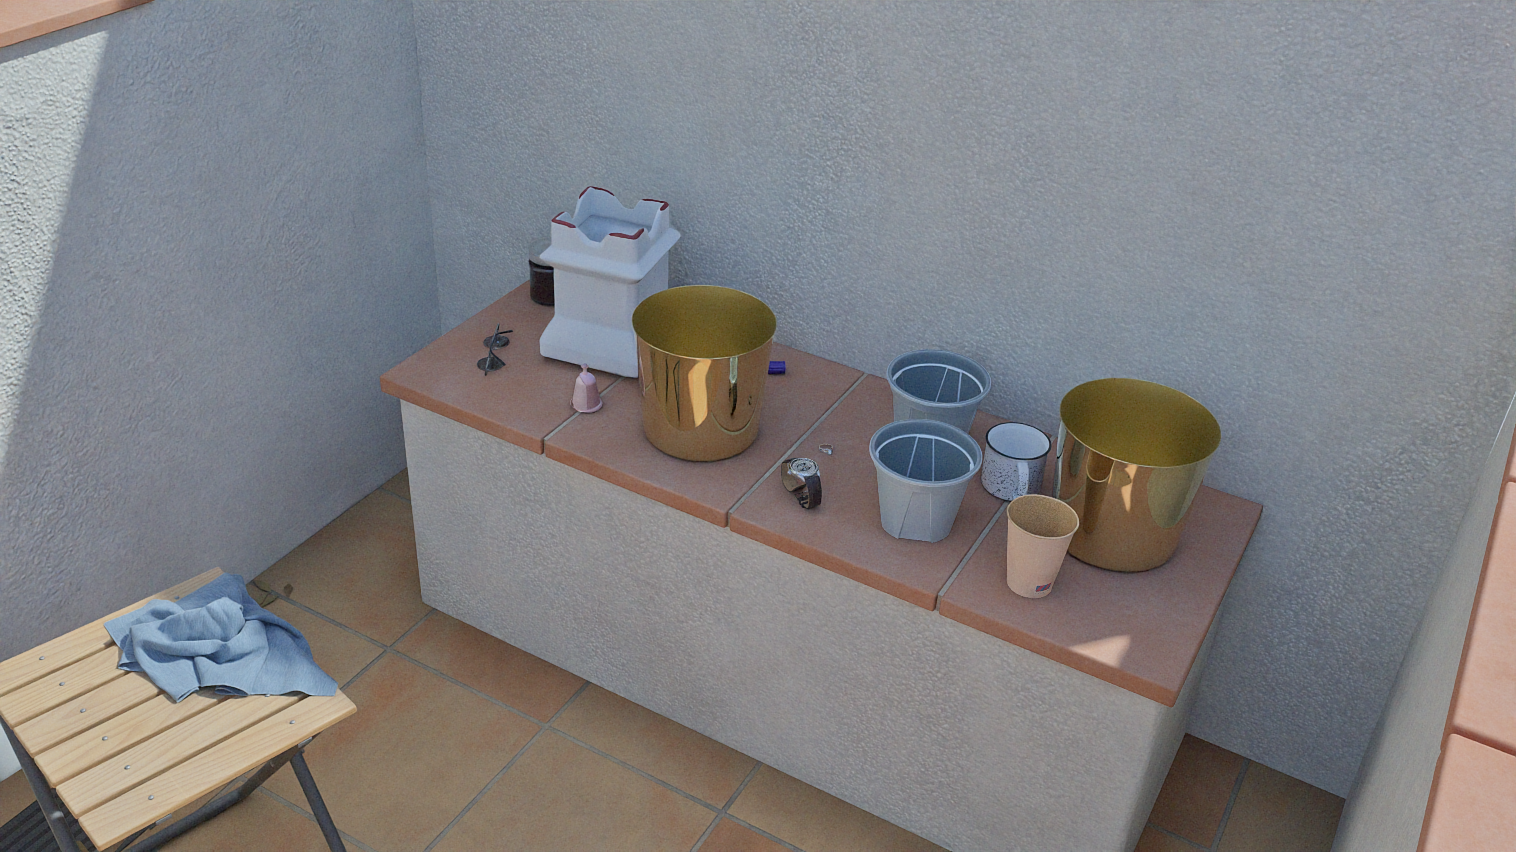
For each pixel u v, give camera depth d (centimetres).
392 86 241.3
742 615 206.2
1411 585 197.1
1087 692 180.3
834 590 194.3
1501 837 80.6
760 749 218.9
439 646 238.0
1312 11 168.5
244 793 207.5
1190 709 222.0
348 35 228.6
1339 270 181.2
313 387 247.9
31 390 197.6
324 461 256.8
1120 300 198.6
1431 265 175.4
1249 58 174.5
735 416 200.4
